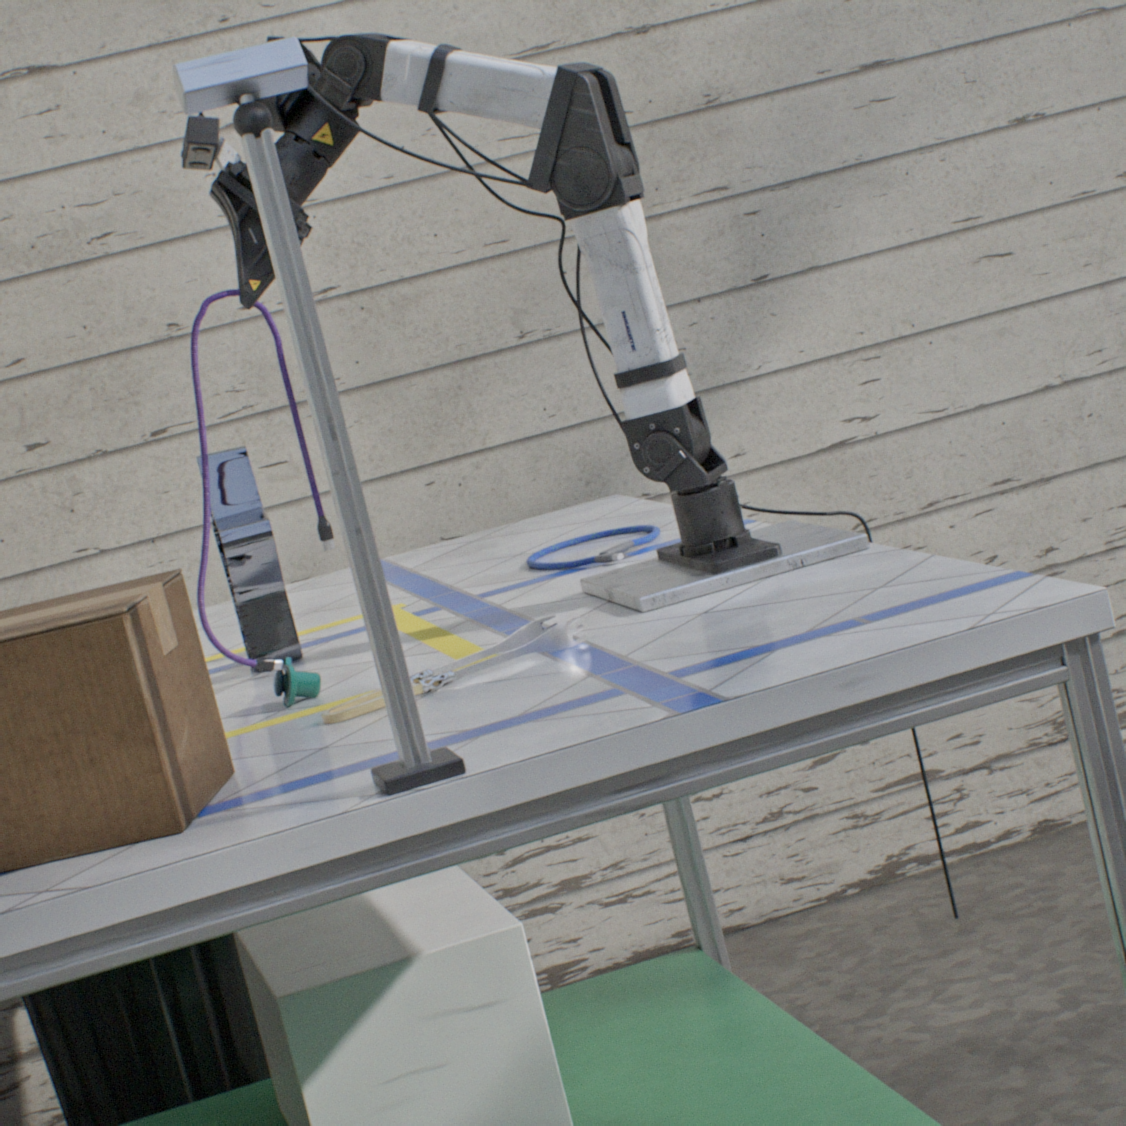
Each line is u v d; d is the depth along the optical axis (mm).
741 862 4423
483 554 3232
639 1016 3323
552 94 2560
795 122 4353
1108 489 4526
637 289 2598
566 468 4306
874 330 4410
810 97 4356
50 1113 4190
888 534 4441
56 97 4081
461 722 2206
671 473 2606
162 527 4164
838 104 4368
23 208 4081
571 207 2579
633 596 2543
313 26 4163
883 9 4374
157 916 1957
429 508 4259
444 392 4252
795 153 4357
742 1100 2943
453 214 4235
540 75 2581
